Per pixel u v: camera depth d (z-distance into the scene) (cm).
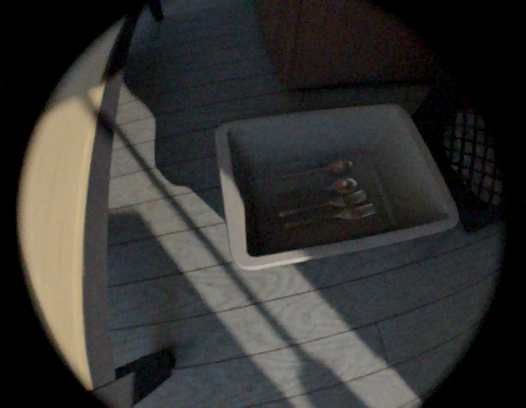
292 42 43.4
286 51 46.1
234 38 69.3
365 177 49.4
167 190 49.2
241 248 31.4
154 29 74.1
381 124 43.9
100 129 29.0
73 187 23.4
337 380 36.1
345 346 38.1
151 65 65.2
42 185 23.6
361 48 46.8
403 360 36.8
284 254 31.0
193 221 46.6
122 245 44.9
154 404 34.6
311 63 49.1
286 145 45.2
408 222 41.9
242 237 31.9
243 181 45.1
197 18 75.6
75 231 21.5
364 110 42.2
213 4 80.1
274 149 45.6
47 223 21.9
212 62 64.6
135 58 67.2
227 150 37.1
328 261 43.5
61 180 23.8
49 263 20.3
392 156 43.9
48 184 23.7
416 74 56.1
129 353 37.6
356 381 35.9
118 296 41.3
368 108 40.5
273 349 38.1
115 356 37.3
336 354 37.6
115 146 53.9
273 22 49.4
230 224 32.6
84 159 24.8
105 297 24.0
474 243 44.1
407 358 36.9
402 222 43.6
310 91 59.5
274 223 45.9
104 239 26.3
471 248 43.8
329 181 49.1
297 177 49.5
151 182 49.9
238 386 36.0
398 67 53.3
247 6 78.4
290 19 38.6
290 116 39.6
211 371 36.9
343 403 34.6
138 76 63.4
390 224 45.5
